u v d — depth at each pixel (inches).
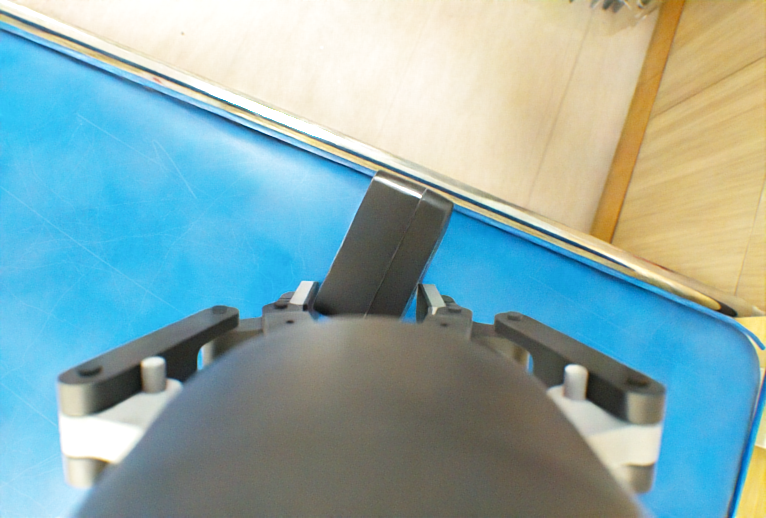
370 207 6.72
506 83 45.75
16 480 11.59
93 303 12.31
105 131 12.98
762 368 17.43
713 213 30.14
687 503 13.48
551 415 2.03
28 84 12.90
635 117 44.83
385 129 43.87
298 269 12.92
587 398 4.33
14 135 12.69
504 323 5.62
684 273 30.60
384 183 6.71
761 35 32.15
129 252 12.58
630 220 39.24
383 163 19.15
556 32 47.02
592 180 45.56
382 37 44.91
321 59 43.99
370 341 2.20
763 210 26.38
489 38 46.12
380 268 6.65
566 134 45.82
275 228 13.03
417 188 6.70
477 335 5.77
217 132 13.36
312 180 13.37
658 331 14.09
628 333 13.95
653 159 39.42
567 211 44.90
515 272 13.68
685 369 14.03
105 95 13.11
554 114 45.93
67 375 3.92
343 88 43.89
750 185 28.02
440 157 44.13
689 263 30.51
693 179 33.38
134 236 12.65
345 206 13.34
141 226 12.70
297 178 13.33
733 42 34.91
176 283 12.56
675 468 13.58
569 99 46.30
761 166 27.75
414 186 6.72
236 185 13.12
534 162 45.11
